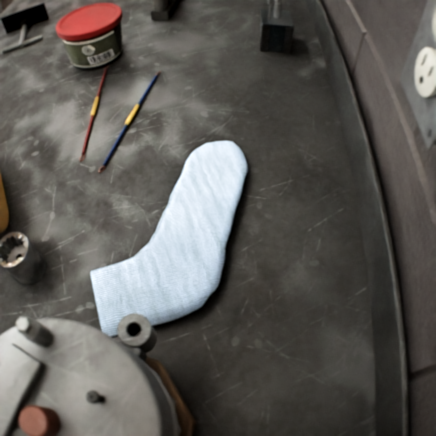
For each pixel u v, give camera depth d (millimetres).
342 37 508
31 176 442
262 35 545
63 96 522
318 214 410
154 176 438
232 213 394
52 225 404
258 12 650
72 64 558
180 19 634
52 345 190
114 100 511
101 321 340
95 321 348
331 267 377
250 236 397
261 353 333
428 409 232
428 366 248
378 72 380
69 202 420
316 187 429
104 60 544
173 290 349
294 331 343
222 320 350
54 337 193
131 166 446
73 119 493
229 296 363
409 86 225
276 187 429
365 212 387
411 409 259
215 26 617
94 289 357
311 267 377
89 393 162
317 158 452
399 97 331
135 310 338
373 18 377
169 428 191
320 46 584
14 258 351
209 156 432
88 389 178
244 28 614
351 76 483
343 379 316
